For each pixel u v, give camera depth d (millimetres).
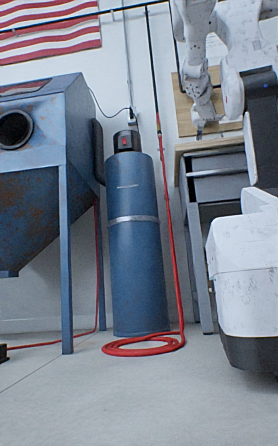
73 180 1378
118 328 1358
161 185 1868
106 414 509
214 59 2010
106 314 1733
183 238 1775
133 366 811
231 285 591
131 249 1386
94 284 1792
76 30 2209
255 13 1113
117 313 1374
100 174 1662
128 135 1538
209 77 1205
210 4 949
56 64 2188
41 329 1769
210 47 2031
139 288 1344
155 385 640
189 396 562
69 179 1342
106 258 1816
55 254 1869
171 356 893
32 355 1072
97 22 2187
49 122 1254
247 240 622
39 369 859
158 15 2154
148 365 810
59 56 2200
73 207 1556
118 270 1398
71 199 1481
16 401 607
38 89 1375
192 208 1328
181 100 1958
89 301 1774
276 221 638
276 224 632
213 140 1331
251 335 553
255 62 1040
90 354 1012
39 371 836
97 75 2116
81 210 1664
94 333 1519
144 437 420
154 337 1175
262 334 547
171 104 1982
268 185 986
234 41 1094
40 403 586
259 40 1067
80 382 703
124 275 1372
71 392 637
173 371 734
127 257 1384
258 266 576
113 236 1453
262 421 441
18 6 2332
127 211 1430
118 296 1378
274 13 1165
